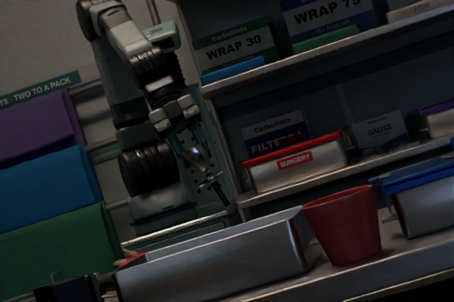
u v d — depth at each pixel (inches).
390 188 65.81
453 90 147.59
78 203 145.17
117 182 155.66
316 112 150.63
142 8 153.36
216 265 67.29
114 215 156.07
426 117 133.24
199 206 107.86
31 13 155.88
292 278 66.19
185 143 107.67
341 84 149.76
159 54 91.39
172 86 90.64
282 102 151.11
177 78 106.49
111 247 141.28
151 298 68.23
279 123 145.15
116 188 155.74
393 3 141.88
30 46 156.24
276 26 150.65
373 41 140.08
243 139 152.45
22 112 151.39
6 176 147.47
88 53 155.00
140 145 103.50
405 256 61.81
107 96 103.84
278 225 66.38
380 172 149.85
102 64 101.98
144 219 102.39
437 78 147.80
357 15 142.55
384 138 143.40
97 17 98.28
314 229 65.17
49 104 150.28
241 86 145.50
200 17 152.19
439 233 64.99
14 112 151.74
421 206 65.85
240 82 134.09
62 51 155.57
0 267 143.08
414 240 65.46
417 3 133.16
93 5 101.10
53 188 145.75
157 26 104.98
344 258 64.50
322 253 73.26
